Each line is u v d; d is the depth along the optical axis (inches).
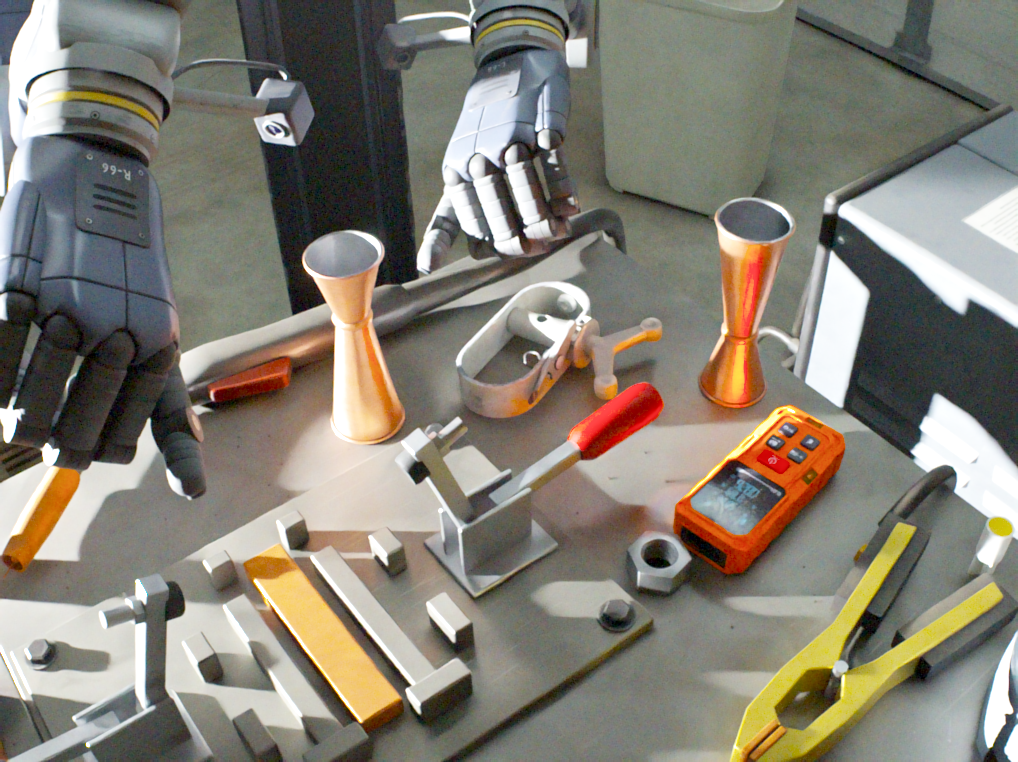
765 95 84.32
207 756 19.69
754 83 81.73
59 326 15.33
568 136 101.96
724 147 85.94
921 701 20.64
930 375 33.52
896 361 34.54
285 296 85.14
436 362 28.39
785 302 83.17
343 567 22.49
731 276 24.67
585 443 23.26
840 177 96.24
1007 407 31.36
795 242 88.92
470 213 25.54
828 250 34.96
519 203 25.05
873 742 20.04
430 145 101.35
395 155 47.08
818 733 19.22
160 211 17.73
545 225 25.04
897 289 33.16
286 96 20.42
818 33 118.79
